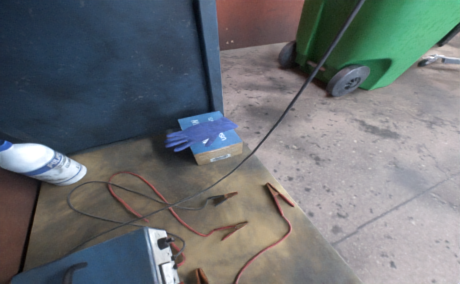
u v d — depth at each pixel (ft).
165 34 1.396
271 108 3.489
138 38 1.349
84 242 1.333
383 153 2.703
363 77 3.452
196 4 1.254
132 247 0.999
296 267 1.256
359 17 2.684
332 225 1.957
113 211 1.518
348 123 3.194
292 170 2.464
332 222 1.979
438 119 3.307
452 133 3.039
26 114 1.500
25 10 1.020
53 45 1.195
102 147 2.098
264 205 1.571
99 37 1.253
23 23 1.059
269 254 1.310
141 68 1.546
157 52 1.485
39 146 1.397
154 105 1.931
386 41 2.727
